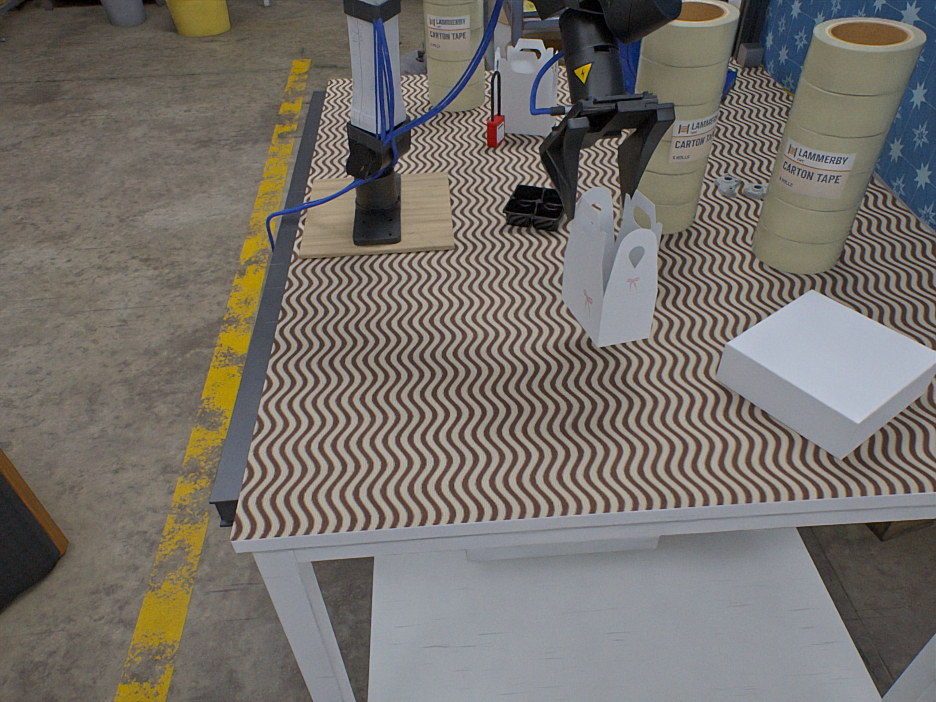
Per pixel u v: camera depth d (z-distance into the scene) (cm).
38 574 158.0
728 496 69.2
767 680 116.1
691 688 115.4
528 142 128.2
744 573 130.2
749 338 78.1
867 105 80.1
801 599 126.2
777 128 128.3
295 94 365.7
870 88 78.8
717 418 76.8
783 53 140.4
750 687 115.3
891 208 106.9
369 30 88.6
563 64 294.6
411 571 132.6
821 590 127.3
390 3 87.1
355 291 96.4
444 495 70.4
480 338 88.1
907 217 104.9
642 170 75.7
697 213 108.1
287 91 368.9
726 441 74.4
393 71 93.5
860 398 70.9
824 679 116.0
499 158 124.0
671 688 115.5
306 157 127.5
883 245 99.9
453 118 137.1
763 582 128.7
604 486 70.6
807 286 93.6
